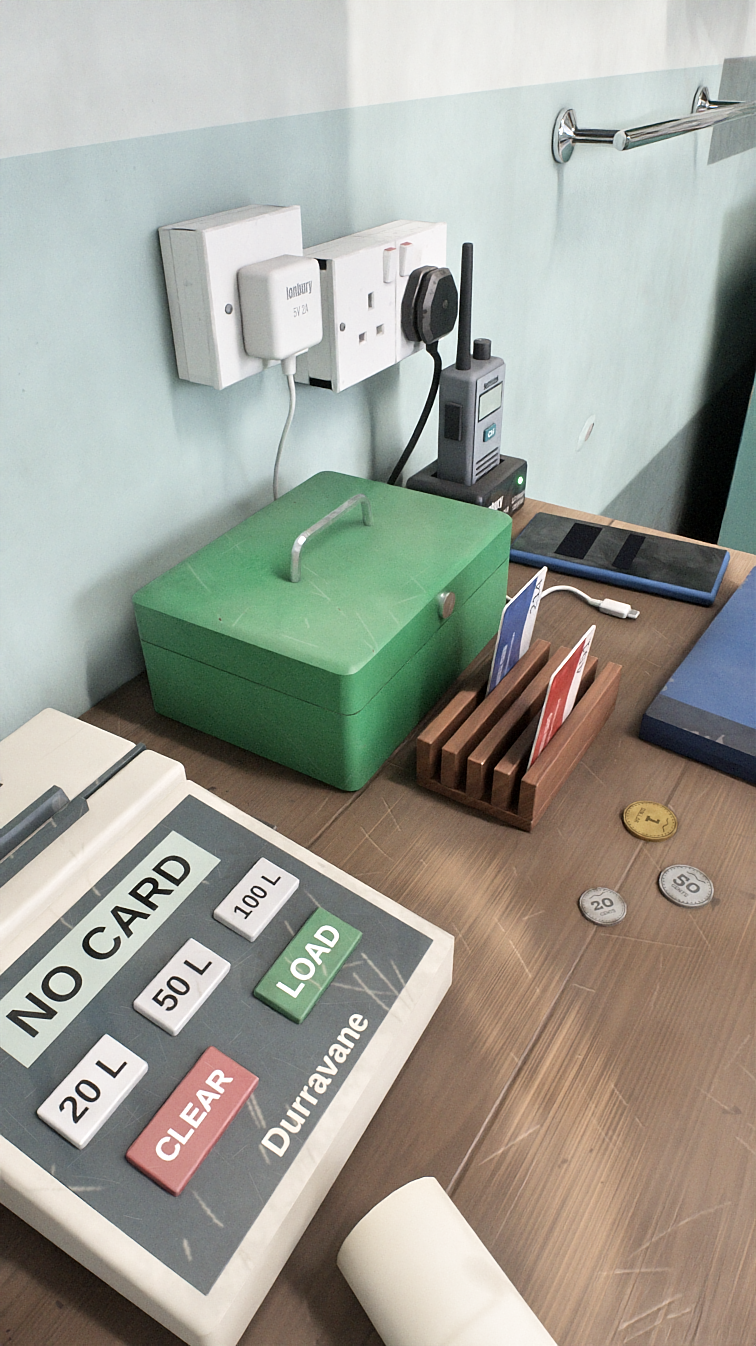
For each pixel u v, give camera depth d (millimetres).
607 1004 385
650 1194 321
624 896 432
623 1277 299
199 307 496
